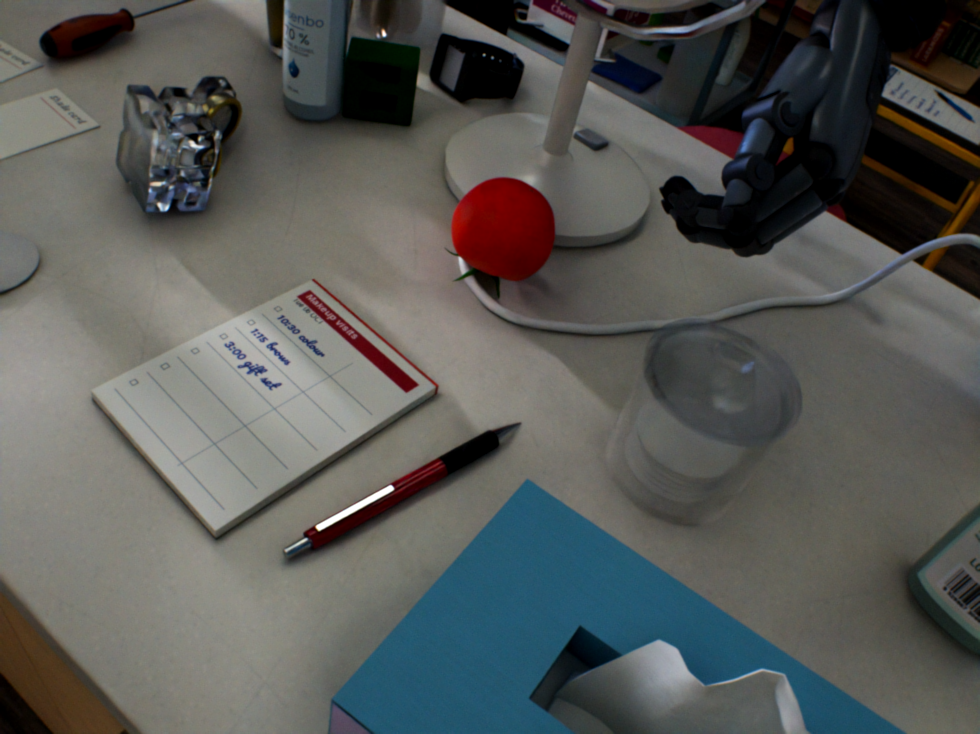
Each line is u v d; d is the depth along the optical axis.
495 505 0.414
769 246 0.466
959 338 0.587
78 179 0.518
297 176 0.562
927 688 0.390
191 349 0.433
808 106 0.405
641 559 0.319
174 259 0.486
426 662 0.275
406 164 0.595
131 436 0.391
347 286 0.498
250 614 0.352
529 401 0.465
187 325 0.453
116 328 0.442
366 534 0.389
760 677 0.252
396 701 0.265
